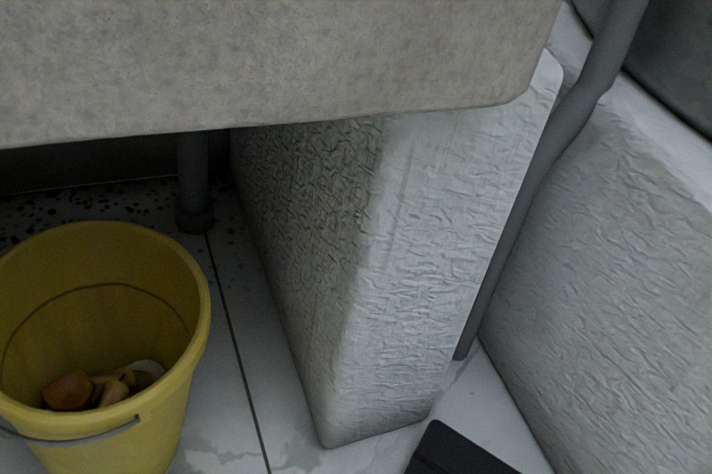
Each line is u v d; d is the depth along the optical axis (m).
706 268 0.477
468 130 0.429
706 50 0.497
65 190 0.864
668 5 0.519
